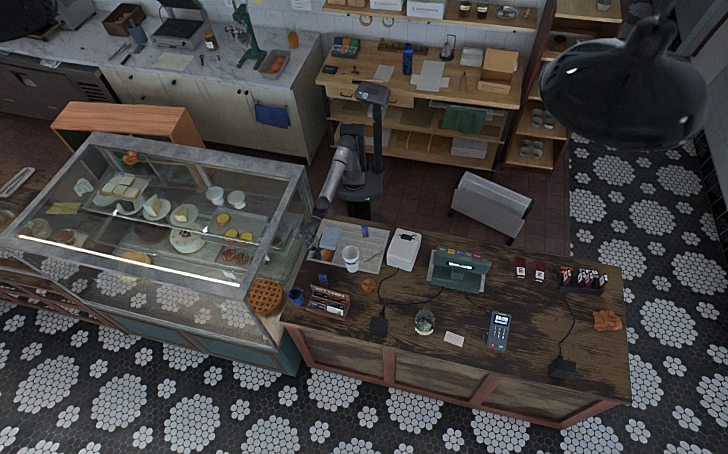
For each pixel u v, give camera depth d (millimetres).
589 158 3928
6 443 2771
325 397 2822
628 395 1896
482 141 3762
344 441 2666
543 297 2187
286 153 3980
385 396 2809
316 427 2719
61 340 3127
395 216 3646
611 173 3814
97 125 3355
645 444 2583
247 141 3995
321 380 2885
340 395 2825
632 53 870
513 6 3096
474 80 3246
